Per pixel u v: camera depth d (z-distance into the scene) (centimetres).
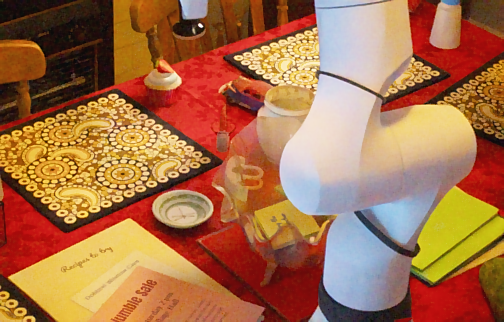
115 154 209.1
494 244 191.0
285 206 186.0
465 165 149.2
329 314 157.1
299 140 143.9
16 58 225.8
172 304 175.8
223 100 226.7
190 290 178.4
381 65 142.2
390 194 145.7
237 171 203.8
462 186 205.6
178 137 214.5
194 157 209.2
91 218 193.0
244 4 344.8
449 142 147.1
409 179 145.4
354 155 141.9
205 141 214.4
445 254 187.0
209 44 263.1
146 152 210.0
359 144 142.0
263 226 183.2
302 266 184.8
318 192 141.6
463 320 176.2
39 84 316.2
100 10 305.6
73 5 298.6
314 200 142.3
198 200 196.5
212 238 189.9
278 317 175.2
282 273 183.2
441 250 186.9
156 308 174.9
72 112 220.2
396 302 155.7
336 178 141.6
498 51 247.6
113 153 209.3
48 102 306.8
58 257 184.4
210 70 236.3
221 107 224.5
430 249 187.1
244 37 350.6
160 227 192.5
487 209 196.0
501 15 393.0
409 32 145.1
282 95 210.0
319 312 160.5
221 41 314.4
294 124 203.3
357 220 153.7
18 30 289.5
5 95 310.4
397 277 153.2
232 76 234.6
